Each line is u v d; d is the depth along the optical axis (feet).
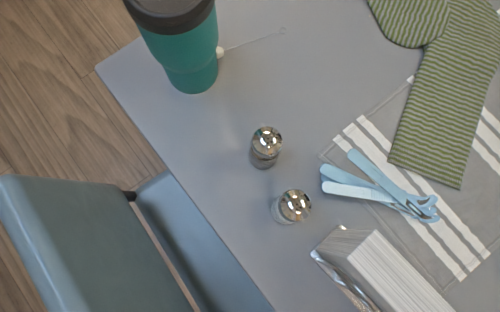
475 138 1.458
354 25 1.572
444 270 1.336
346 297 1.311
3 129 3.940
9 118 3.970
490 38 1.526
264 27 1.563
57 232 1.140
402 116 1.463
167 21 0.933
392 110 1.480
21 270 3.602
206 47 1.140
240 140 1.443
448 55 1.502
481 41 1.519
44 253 1.054
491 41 1.523
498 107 1.491
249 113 1.470
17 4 4.305
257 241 1.352
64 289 1.033
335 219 1.376
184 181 1.400
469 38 1.522
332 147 1.439
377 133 1.456
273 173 1.413
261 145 1.149
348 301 1.308
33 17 4.267
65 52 4.167
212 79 1.443
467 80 1.497
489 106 1.491
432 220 1.361
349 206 1.388
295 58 1.531
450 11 1.528
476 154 1.442
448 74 1.500
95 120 3.980
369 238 0.952
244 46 1.540
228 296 2.120
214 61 1.347
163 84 1.494
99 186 1.637
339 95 1.495
